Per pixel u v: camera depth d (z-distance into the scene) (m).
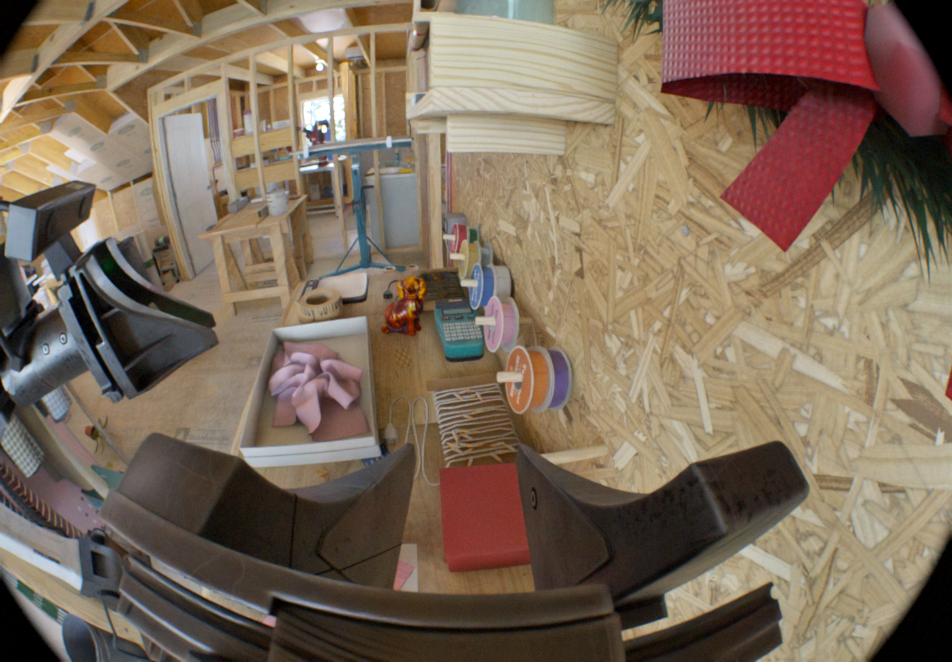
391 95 4.977
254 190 4.585
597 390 0.326
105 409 1.422
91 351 0.117
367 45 3.483
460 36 0.182
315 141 4.381
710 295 0.172
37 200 0.058
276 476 0.468
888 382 0.053
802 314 0.106
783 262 0.115
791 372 0.113
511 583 0.346
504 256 0.610
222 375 1.896
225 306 2.658
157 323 0.163
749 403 0.142
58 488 0.508
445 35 0.180
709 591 0.138
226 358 2.046
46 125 0.924
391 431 0.552
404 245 3.698
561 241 0.377
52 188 0.079
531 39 0.188
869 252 0.062
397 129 5.349
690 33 0.054
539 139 0.318
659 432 0.227
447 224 0.937
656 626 0.181
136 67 1.263
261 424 0.554
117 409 1.456
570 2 0.231
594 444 0.334
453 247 0.793
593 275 0.317
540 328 0.473
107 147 1.953
